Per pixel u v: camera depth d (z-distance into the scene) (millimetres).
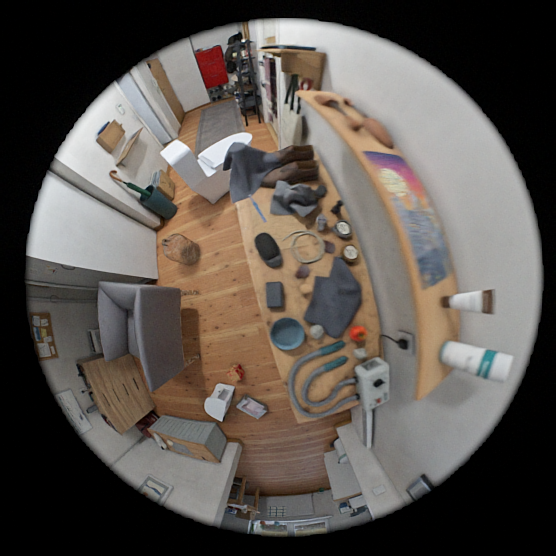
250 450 1118
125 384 870
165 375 712
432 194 211
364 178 439
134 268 988
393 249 428
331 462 901
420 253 205
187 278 1332
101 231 590
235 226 1381
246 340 1282
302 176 600
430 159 166
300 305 583
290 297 586
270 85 444
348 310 553
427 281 201
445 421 136
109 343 607
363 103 222
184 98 1246
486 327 110
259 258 600
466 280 174
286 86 512
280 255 579
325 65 172
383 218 429
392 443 390
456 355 140
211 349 1268
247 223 614
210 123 1585
